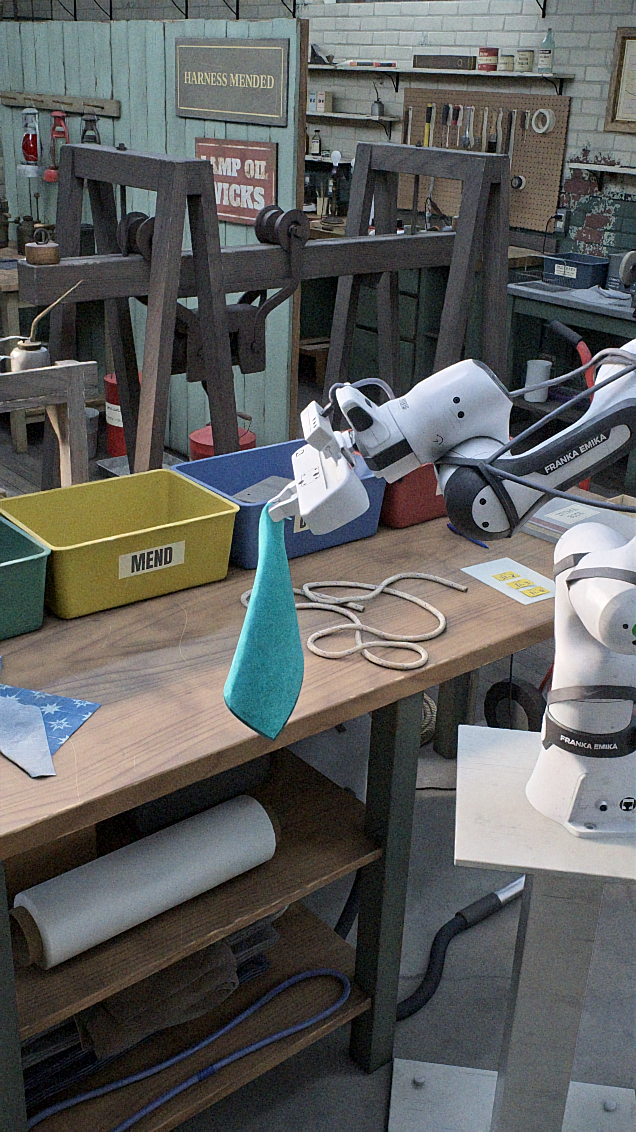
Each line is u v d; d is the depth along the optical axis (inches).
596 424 51.09
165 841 68.50
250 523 81.97
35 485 197.51
